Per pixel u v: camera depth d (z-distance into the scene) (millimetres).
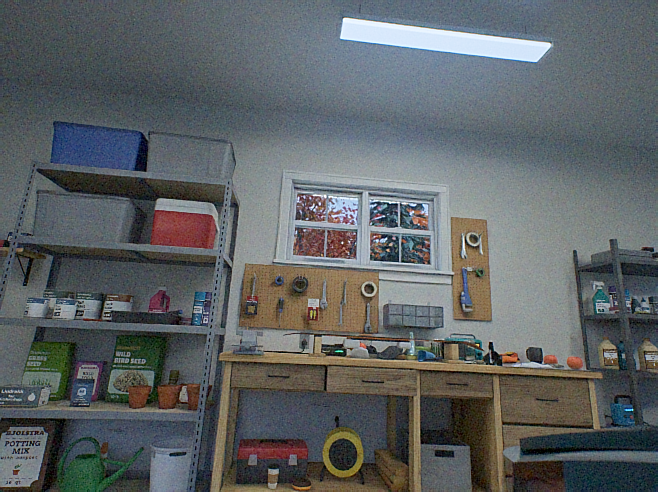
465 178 3188
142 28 2380
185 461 2209
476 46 2143
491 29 2253
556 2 2067
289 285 2799
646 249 3149
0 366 2502
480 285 2958
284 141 3089
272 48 2480
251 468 2150
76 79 2903
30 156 2840
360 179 3068
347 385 2059
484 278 2975
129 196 2840
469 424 2511
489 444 2212
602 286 2980
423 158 3190
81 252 2644
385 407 2694
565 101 2867
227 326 2707
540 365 2355
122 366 2397
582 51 2390
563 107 2937
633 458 474
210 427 2541
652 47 2342
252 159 3023
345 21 2021
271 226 2912
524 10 2121
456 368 2184
